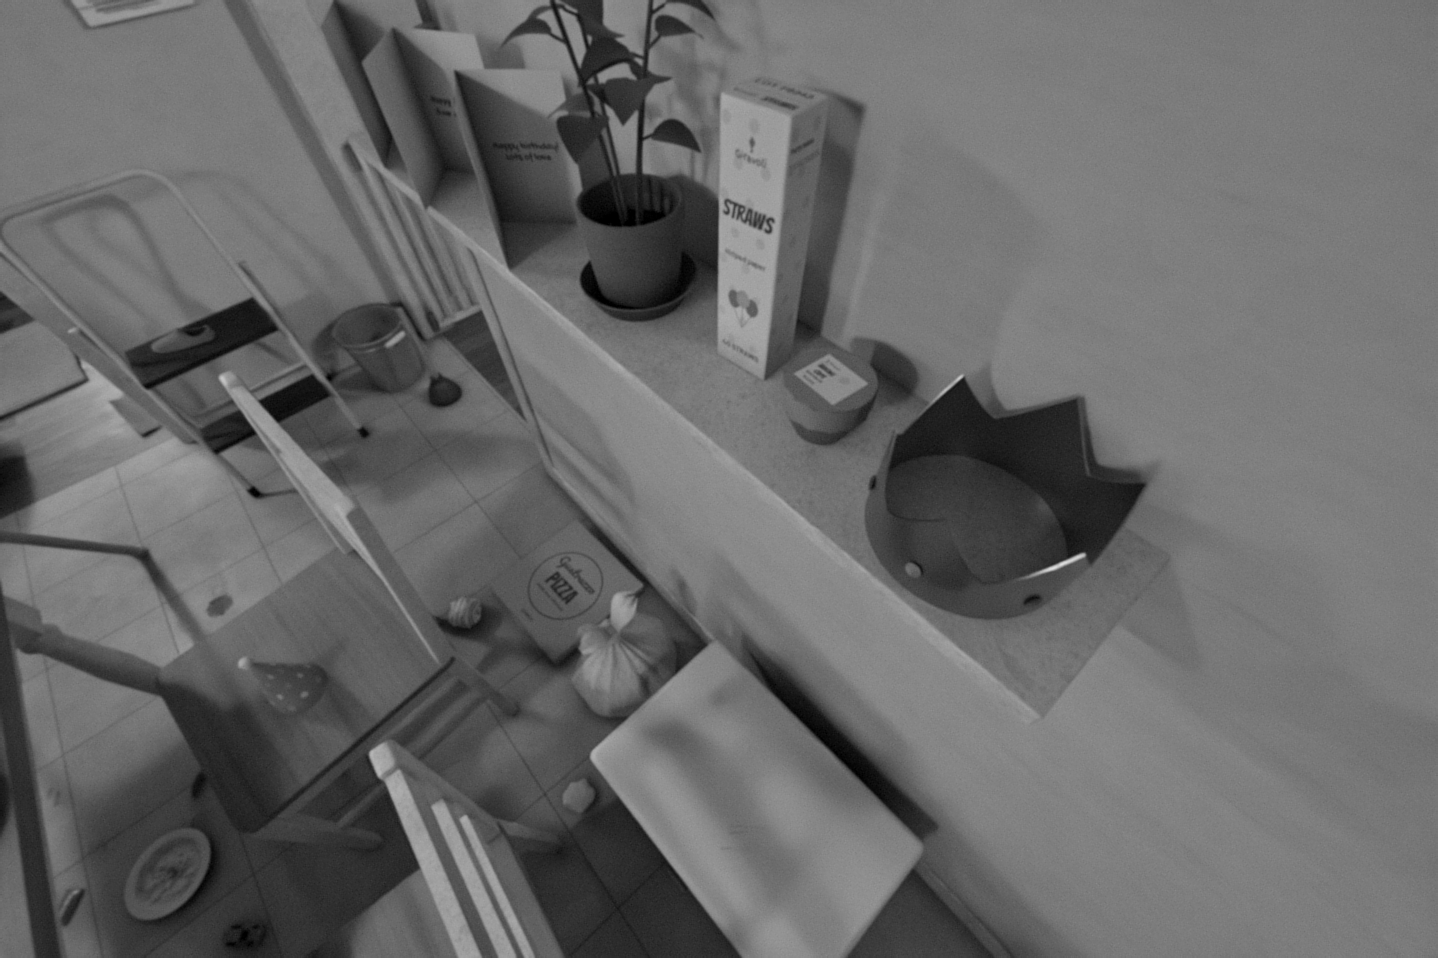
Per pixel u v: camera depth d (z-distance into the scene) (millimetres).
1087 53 278
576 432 1396
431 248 2206
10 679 814
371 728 1031
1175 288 304
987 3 297
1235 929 559
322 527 1835
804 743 1056
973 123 334
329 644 1122
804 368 432
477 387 2185
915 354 462
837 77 381
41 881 671
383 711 1046
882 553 388
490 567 1731
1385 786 368
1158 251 301
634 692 1332
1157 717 482
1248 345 294
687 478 1002
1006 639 361
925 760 901
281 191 1792
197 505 1901
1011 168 332
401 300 2249
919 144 365
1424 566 290
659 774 1033
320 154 1798
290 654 1112
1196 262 291
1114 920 729
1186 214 283
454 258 2290
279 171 1758
